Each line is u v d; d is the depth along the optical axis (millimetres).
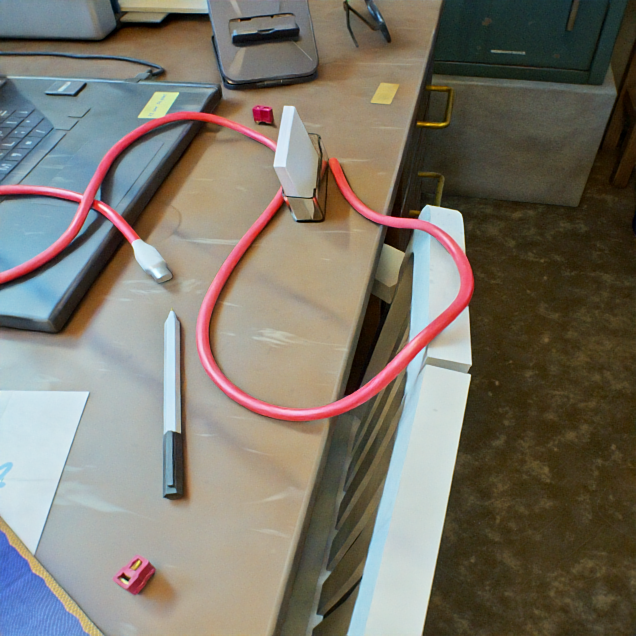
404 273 516
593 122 1445
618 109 1723
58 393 376
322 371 383
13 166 513
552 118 1457
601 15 1276
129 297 432
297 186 459
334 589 510
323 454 350
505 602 976
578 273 1480
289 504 324
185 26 748
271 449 347
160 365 390
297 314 416
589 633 937
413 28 723
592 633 937
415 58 669
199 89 594
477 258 1526
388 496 305
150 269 434
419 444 299
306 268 446
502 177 1619
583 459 1145
